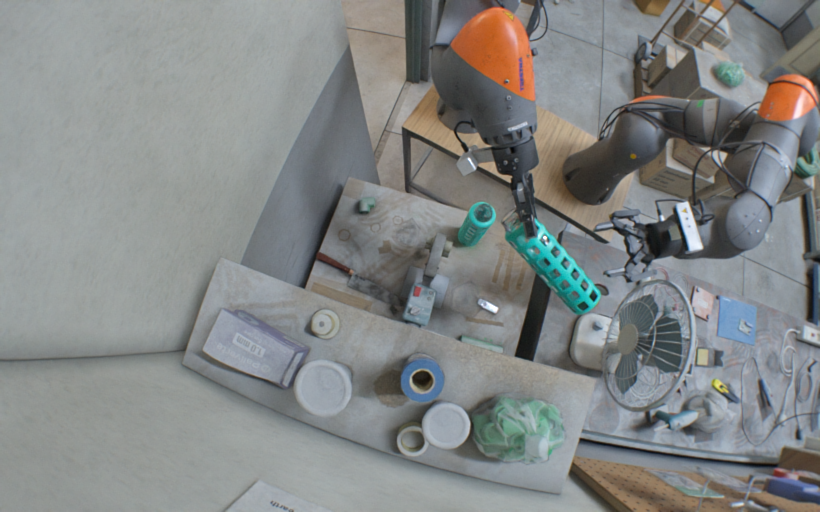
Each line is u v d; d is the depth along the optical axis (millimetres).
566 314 914
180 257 469
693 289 923
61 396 220
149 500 171
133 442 225
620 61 2236
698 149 1518
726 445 790
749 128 546
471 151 541
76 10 194
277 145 661
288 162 733
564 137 1260
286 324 480
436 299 979
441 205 1059
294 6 525
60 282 267
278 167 696
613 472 500
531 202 524
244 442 322
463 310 977
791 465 558
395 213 1051
